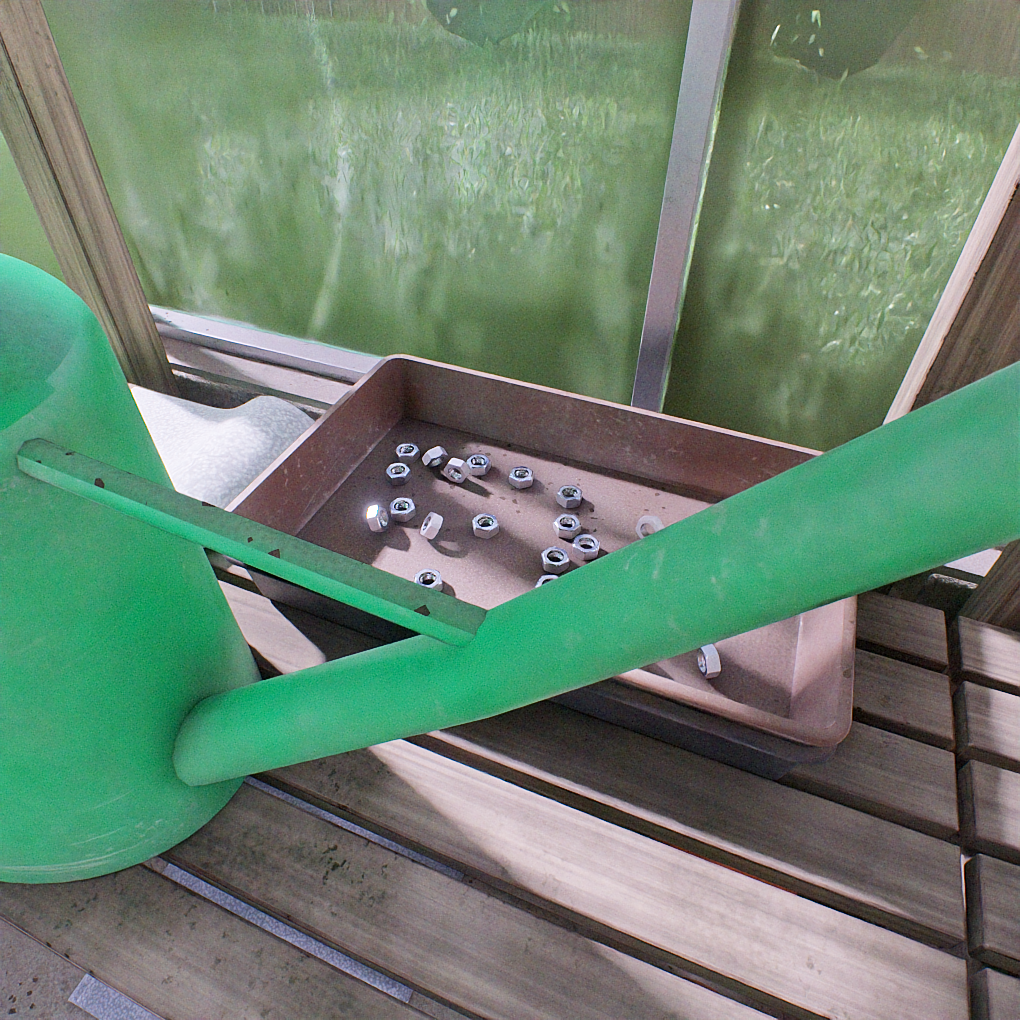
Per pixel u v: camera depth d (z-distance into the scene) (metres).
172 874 0.555
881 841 0.346
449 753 0.394
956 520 0.091
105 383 0.239
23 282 0.244
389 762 0.376
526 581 0.444
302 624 0.444
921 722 0.396
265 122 0.579
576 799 0.369
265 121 0.578
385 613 0.174
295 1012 0.290
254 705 0.253
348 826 0.587
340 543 0.467
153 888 0.325
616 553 0.139
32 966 0.507
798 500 0.106
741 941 0.312
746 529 0.112
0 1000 0.490
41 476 0.201
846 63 0.404
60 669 0.243
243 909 0.537
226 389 0.714
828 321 0.506
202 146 0.619
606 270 0.548
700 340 0.556
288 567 0.180
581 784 0.368
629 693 0.347
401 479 0.509
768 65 0.420
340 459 0.509
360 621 0.422
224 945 0.308
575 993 0.297
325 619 0.448
